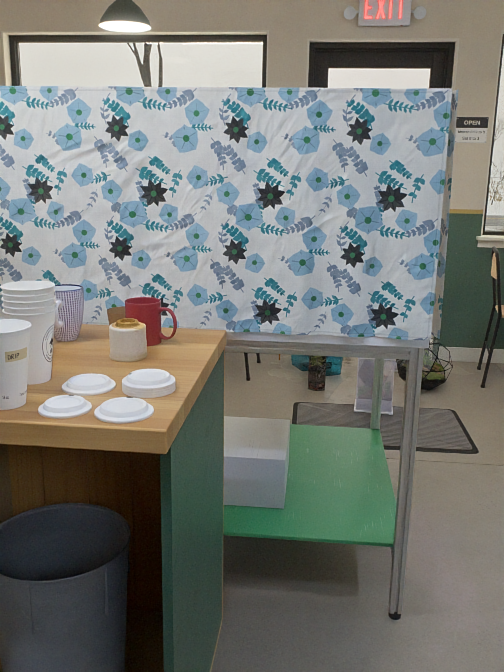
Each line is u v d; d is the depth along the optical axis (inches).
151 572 70.25
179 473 44.48
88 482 68.47
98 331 63.06
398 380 165.16
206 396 54.21
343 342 69.87
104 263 69.82
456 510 102.80
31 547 59.59
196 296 69.31
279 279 68.33
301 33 167.03
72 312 58.20
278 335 70.41
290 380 163.71
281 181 65.91
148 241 69.11
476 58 164.08
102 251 69.59
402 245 66.24
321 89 63.47
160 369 48.15
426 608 79.79
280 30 167.39
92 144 67.18
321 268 67.87
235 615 77.96
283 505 84.21
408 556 90.40
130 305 57.34
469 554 91.12
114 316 60.13
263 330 70.12
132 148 66.63
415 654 72.21
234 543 92.78
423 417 139.95
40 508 59.71
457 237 174.89
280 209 66.58
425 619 77.84
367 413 141.67
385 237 66.66
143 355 54.17
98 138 66.88
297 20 166.40
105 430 40.30
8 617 51.12
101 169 67.54
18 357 42.13
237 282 68.72
